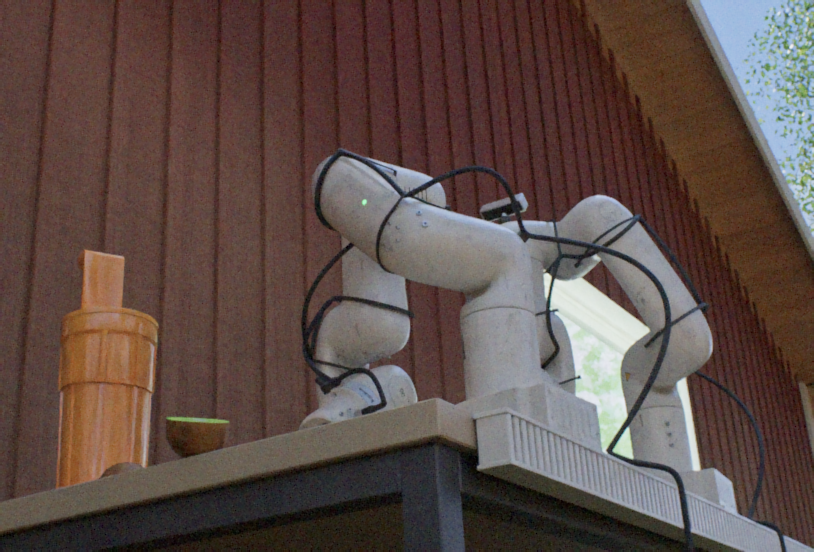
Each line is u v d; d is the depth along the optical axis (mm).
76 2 2037
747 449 5341
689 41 5009
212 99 2325
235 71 2425
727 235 5963
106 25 2093
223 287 2176
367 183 1184
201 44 2341
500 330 1115
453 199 3221
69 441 1163
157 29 2224
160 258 2056
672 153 5551
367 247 1157
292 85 2615
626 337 4224
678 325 1440
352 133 2805
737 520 1298
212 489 918
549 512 950
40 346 1742
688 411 4605
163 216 2090
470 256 1125
